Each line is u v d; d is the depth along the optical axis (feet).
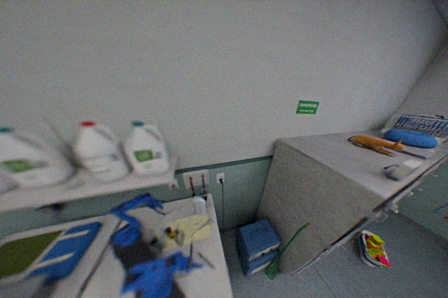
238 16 1.601
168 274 1.231
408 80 4.123
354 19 2.181
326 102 3.128
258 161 3.364
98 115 1.622
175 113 2.004
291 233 2.894
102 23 1.208
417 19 2.734
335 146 2.735
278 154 3.115
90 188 1.416
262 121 2.718
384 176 1.617
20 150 1.144
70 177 1.540
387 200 1.273
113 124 1.749
